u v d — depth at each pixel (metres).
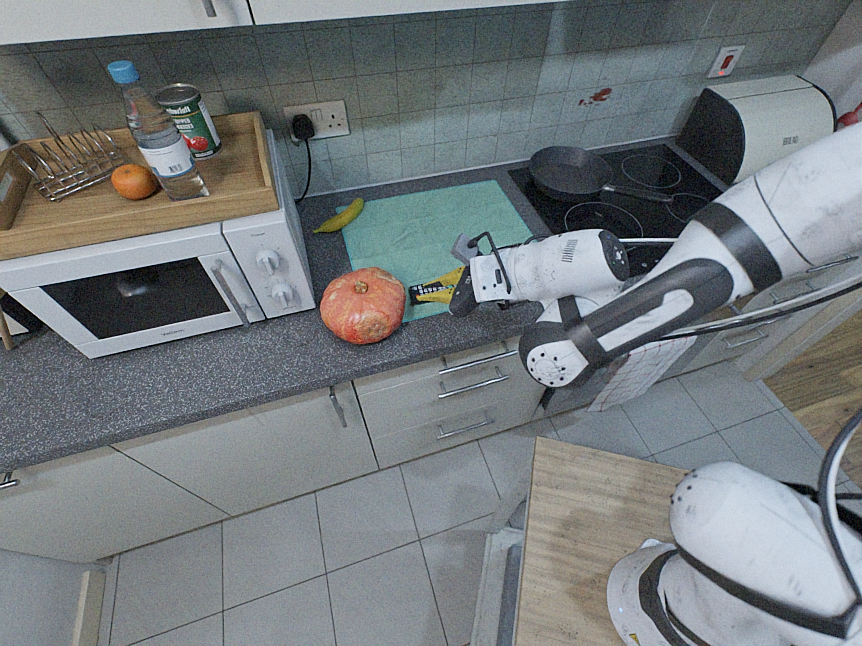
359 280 0.853
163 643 1.273
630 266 1.033
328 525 1.487
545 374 0.520
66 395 0.784
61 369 0.818
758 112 1.209
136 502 1.064
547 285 0.554
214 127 0.799
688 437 1.730
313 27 0.875
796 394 1.869
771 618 0.334
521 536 1.348
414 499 1.549
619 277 0.513
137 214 0.653
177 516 1.216
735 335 1.579
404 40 0.949
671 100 1.326
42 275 0.653
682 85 1.295
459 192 1.206
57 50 0.776
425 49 0.978
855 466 1.675
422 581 1.391
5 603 1.033
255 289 0.815
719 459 1.676
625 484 0.722
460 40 0.987
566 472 0.732
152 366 0.828
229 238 0.709
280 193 0.760
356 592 1.367
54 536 1.064
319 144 1.072
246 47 0.865
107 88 0.843
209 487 1.134
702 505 0.358
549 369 0.513
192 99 0.727
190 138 0.765
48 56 0.778
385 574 1.400
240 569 1.397
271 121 0.992
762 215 0.382
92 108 0.861
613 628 0.598
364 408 1.066
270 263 0.748
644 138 1.415
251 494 1.266
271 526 1.479
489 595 1.248
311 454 1.180
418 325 0.909
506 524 1.506
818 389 1.888
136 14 0.539
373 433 1.206
